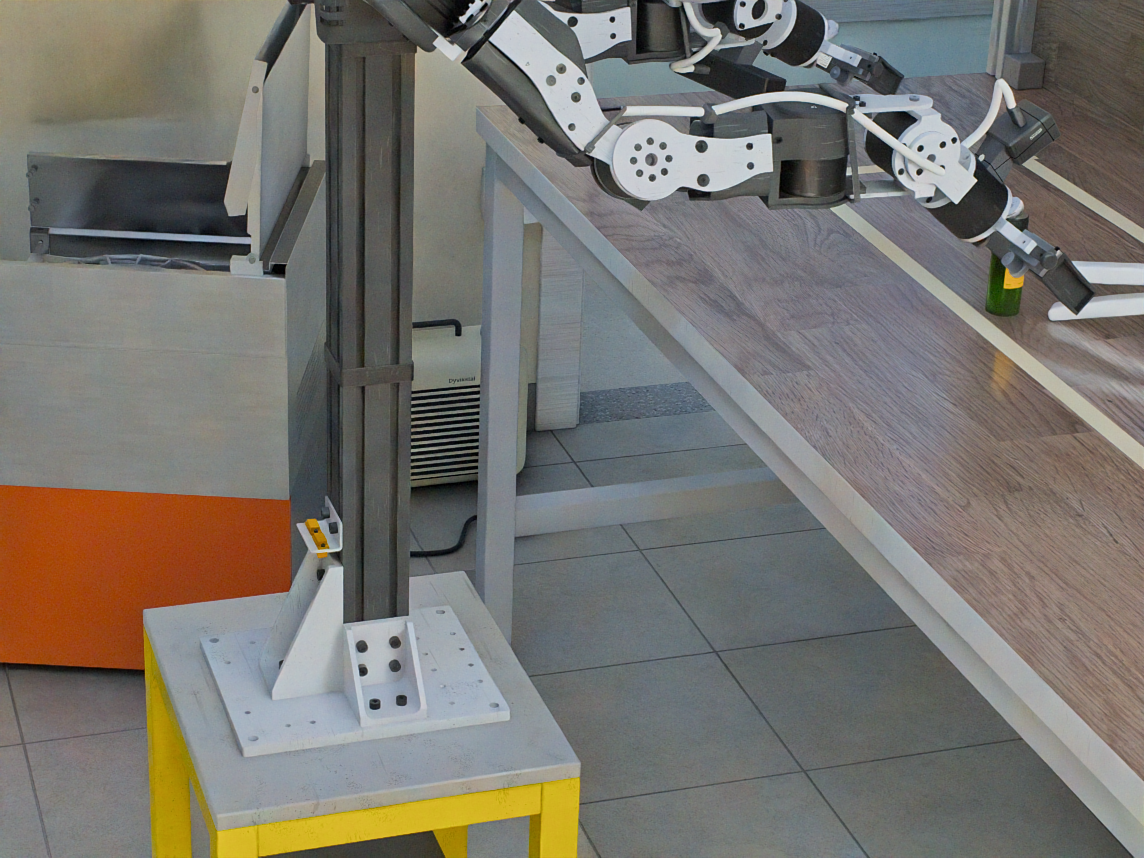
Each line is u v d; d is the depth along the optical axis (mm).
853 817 2955
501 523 3170
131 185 3329
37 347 2994
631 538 3594
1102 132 2973
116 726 3080
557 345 3860
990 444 2152
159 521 3090
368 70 1996
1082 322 2417
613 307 4401
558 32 1840
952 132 1908
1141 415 2220
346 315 2078
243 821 2070
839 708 3182
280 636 2249
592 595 3431
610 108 1879
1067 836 2936
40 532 3104
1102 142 2937
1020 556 1962
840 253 2567
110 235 3356
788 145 1880
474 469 3693
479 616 2382
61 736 3055
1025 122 1947
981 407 2223
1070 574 1937
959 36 5378
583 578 3475
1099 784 1747
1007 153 1952
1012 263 1941
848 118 1869
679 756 3064
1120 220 2689
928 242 2606
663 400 4041
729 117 1867
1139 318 2432
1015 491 2069
